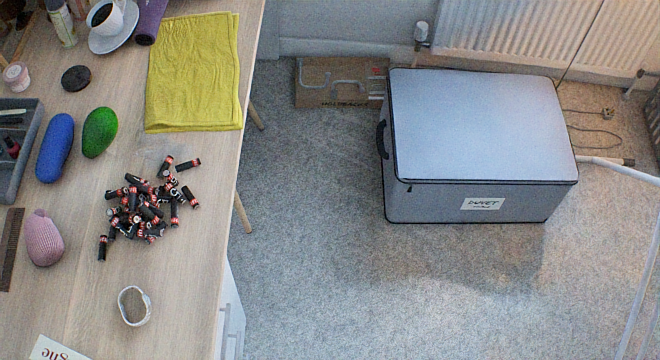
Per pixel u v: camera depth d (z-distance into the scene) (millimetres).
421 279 1763
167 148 1095
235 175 1077
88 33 1258
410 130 1701
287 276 1757
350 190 1921
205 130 1118
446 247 1821
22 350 871
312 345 1646
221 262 978
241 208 1730
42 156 1034
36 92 1164
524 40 1941
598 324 1682
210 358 889
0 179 1043
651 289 1743
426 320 1693
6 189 1032
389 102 1775
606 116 2101
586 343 1649
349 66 2200
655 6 1715
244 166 1957
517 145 1683
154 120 1109
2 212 1008
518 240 1838
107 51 1193
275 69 2186
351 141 2023
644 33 1828
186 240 997
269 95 2119
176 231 1005
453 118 1727
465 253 1811
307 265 1778
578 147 2040
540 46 1958
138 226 983
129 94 1163
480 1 1807
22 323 897
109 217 1014
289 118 2067
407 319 1694
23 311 909
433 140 1683
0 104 1123
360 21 2059
